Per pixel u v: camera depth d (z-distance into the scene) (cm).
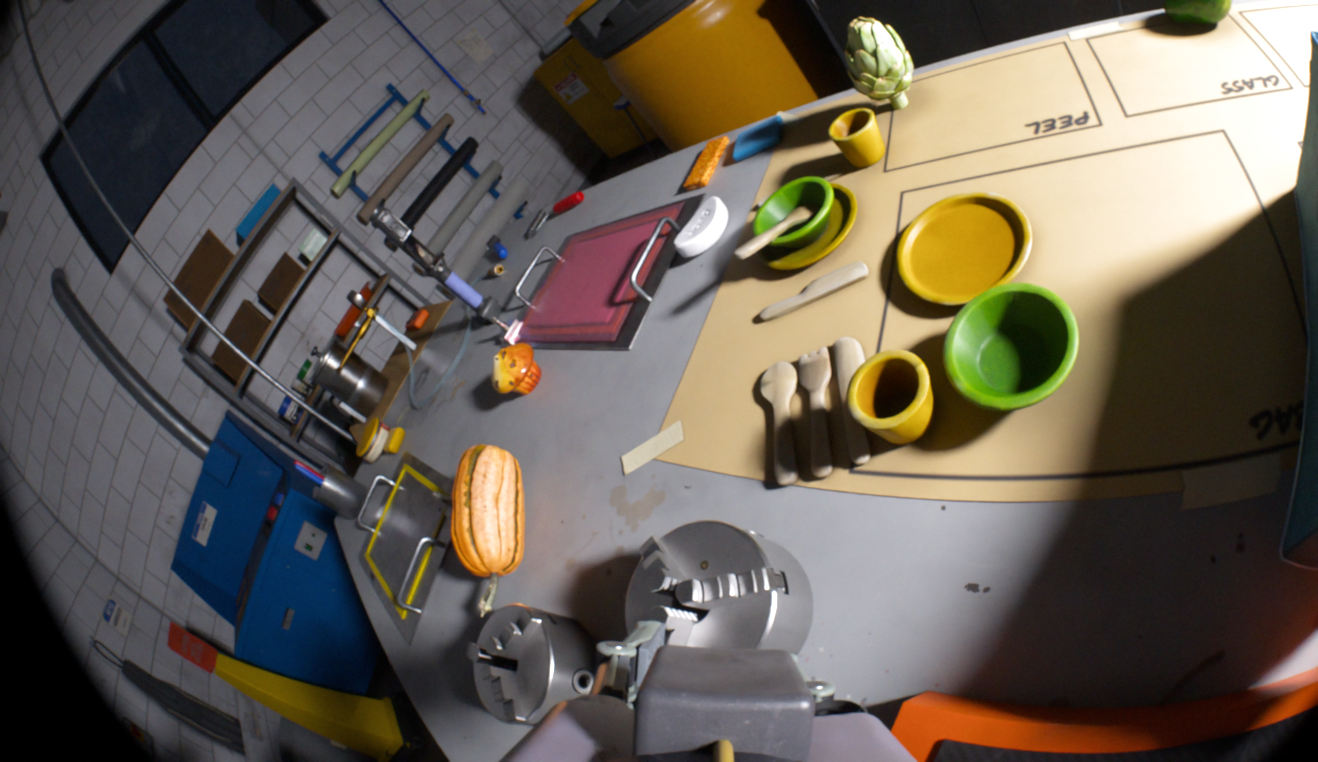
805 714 5.7
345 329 223.5
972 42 142.3
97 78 94.4
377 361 262.9
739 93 195.8
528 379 67.6
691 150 91.6
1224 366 18.3
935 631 21.6
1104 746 7.5
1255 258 19.3
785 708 5.7
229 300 187.7
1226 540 12.3
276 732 81.3
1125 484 19.7
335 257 249.2
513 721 24.1
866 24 51.9
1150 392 21.8
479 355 91.2
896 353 31.9
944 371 33.8
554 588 40.8
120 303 120.2
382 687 148.7
